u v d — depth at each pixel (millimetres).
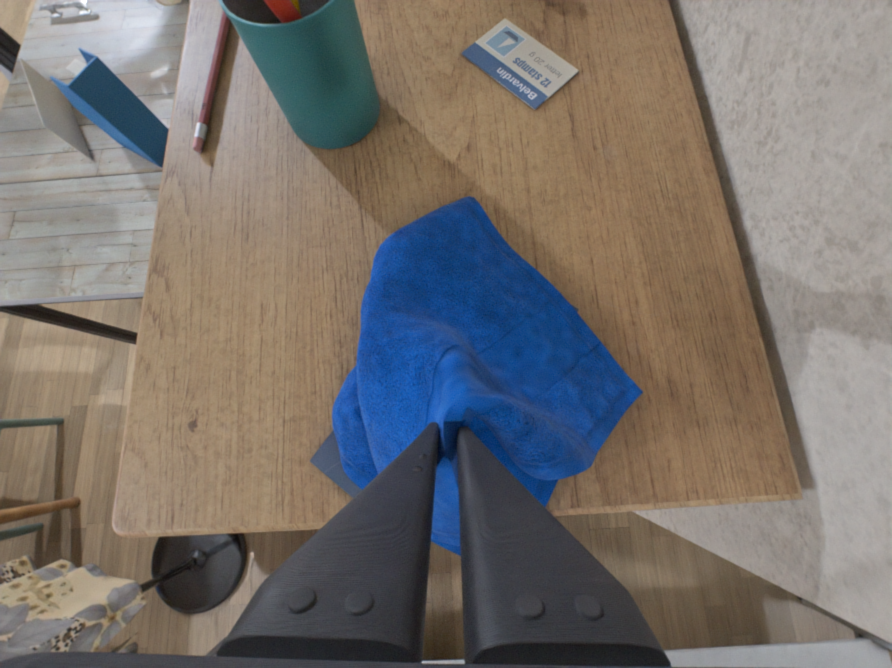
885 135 182
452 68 307
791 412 247
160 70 841
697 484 226
